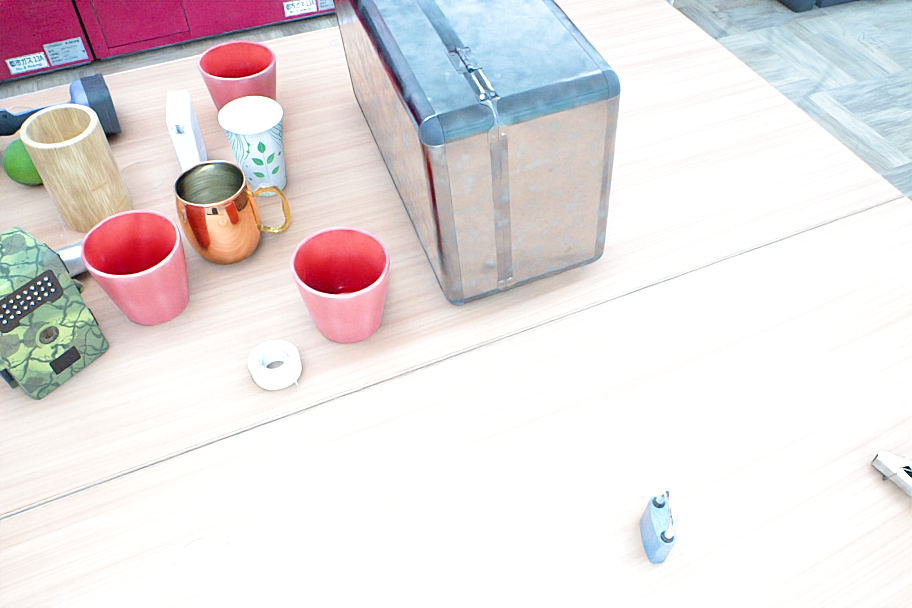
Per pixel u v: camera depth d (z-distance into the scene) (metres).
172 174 1.000
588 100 0.698
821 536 0.722
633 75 1.209
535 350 0.845
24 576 0.656
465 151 0.694
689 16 2.951
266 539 0.691
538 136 0.711
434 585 0.673
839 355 0.866
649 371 0.836
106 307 0.851
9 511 0.693
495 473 0.747
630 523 0.721
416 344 0.842
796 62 2.783
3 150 1.016
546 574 0.685
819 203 1.035
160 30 2.362
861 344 0.878
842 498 0.749
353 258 0.839
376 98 0.884
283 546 0.688
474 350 0.841
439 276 0.859
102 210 0.907
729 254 0.960
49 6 2.155
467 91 0.692
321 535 0.697
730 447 0.780
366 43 0.817
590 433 0.782
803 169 1.081
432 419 0.782
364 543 0.694
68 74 2.317
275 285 0.885
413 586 0.672
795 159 1.095
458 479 0.740
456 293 0.850
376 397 0.795
